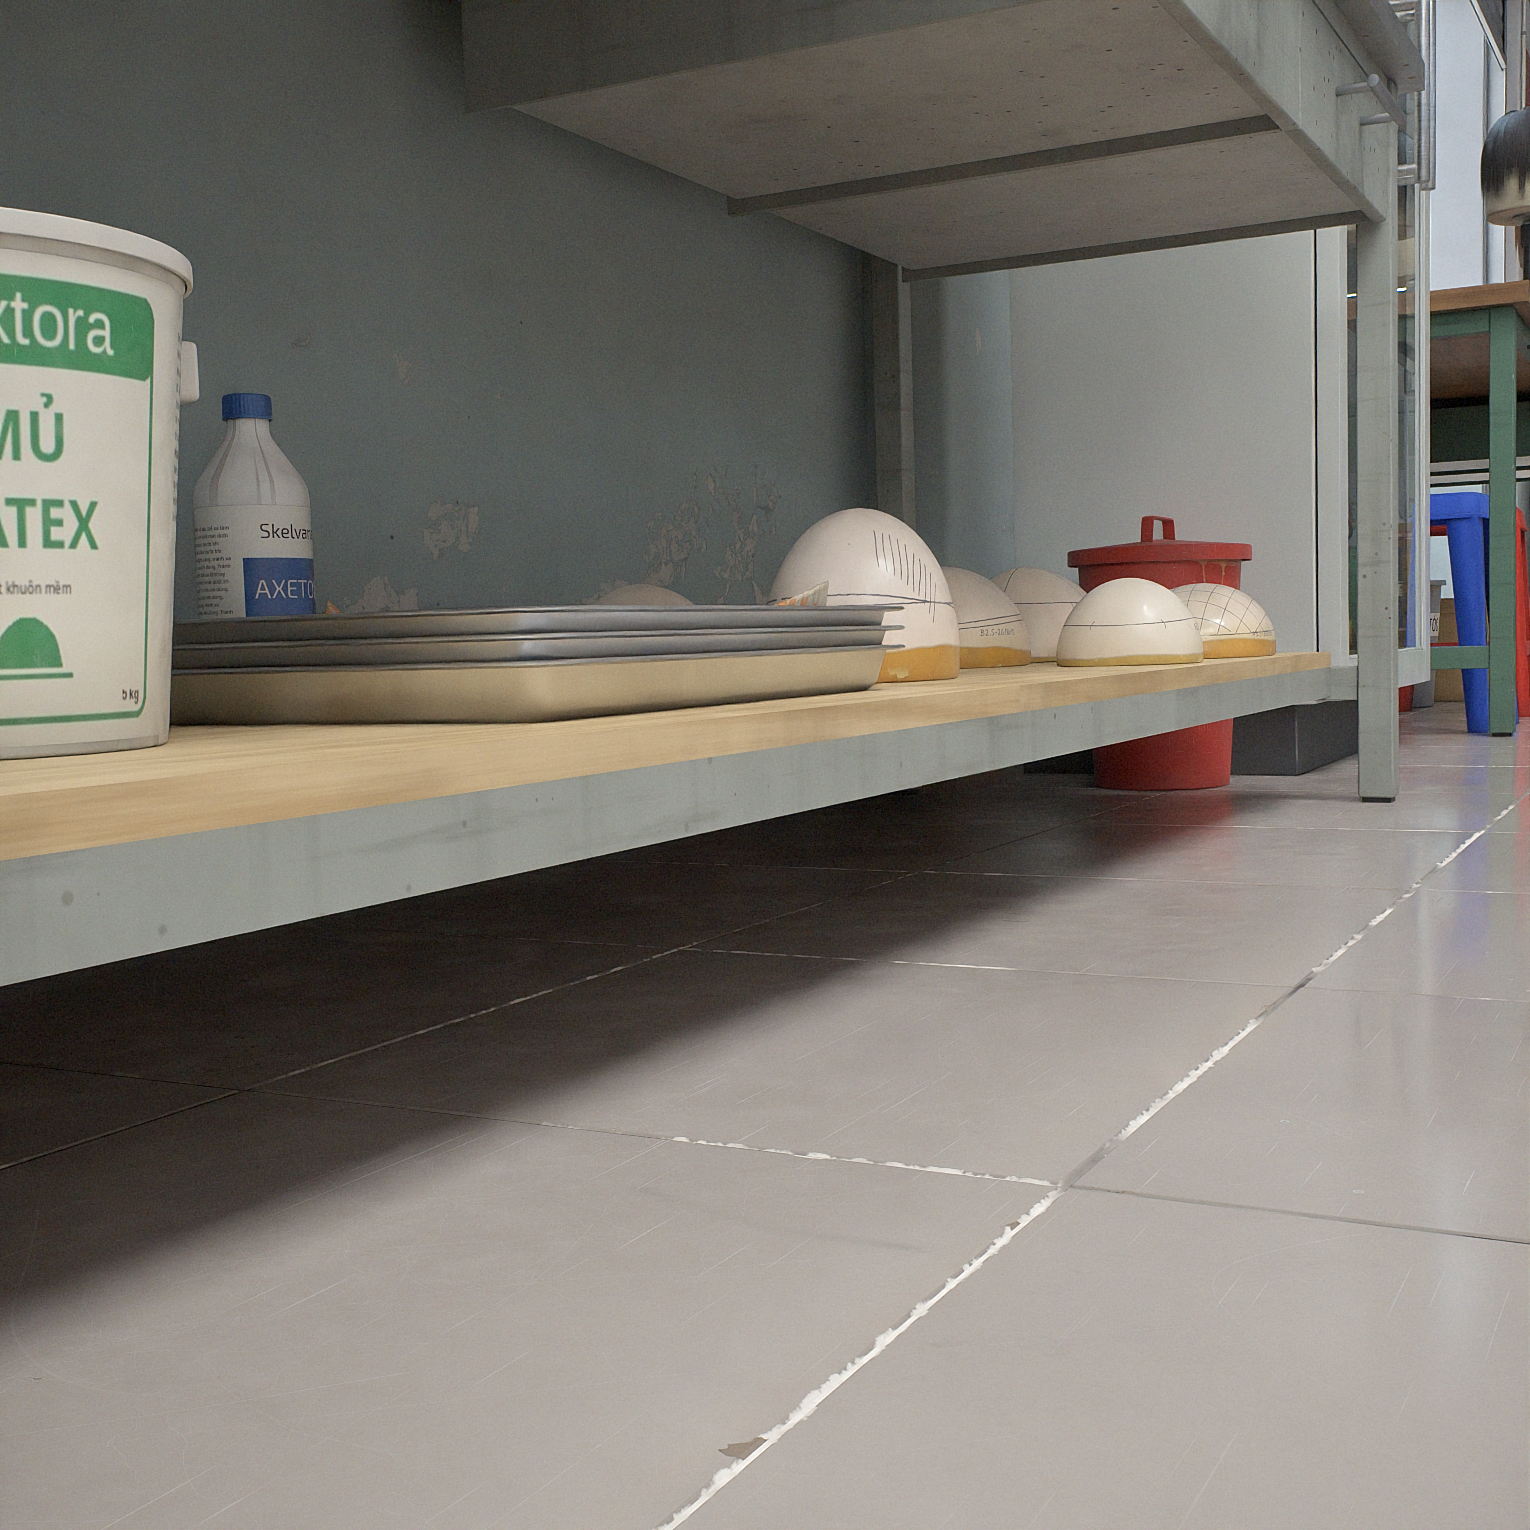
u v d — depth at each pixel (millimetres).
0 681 686
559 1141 799
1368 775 2152
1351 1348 548
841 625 1169
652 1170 751
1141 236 2180
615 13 1483
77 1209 724
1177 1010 1031
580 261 1872
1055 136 1725
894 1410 513
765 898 1520
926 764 1096
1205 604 1971
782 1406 518
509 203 1765
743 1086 886
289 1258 657
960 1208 689
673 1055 956
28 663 692
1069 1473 472
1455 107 8181
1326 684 2142
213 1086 924
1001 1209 687
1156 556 2334
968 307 2486
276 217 1486
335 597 1550
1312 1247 637
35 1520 465
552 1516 457
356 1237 678
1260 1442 487
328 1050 994
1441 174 8228
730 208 1956
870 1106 841
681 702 997
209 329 1422
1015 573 2066
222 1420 521
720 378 2129
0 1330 596
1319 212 2084
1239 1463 475
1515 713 3259
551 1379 542
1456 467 4806
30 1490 482
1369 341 2114
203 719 969
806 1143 783
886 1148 772
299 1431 512
